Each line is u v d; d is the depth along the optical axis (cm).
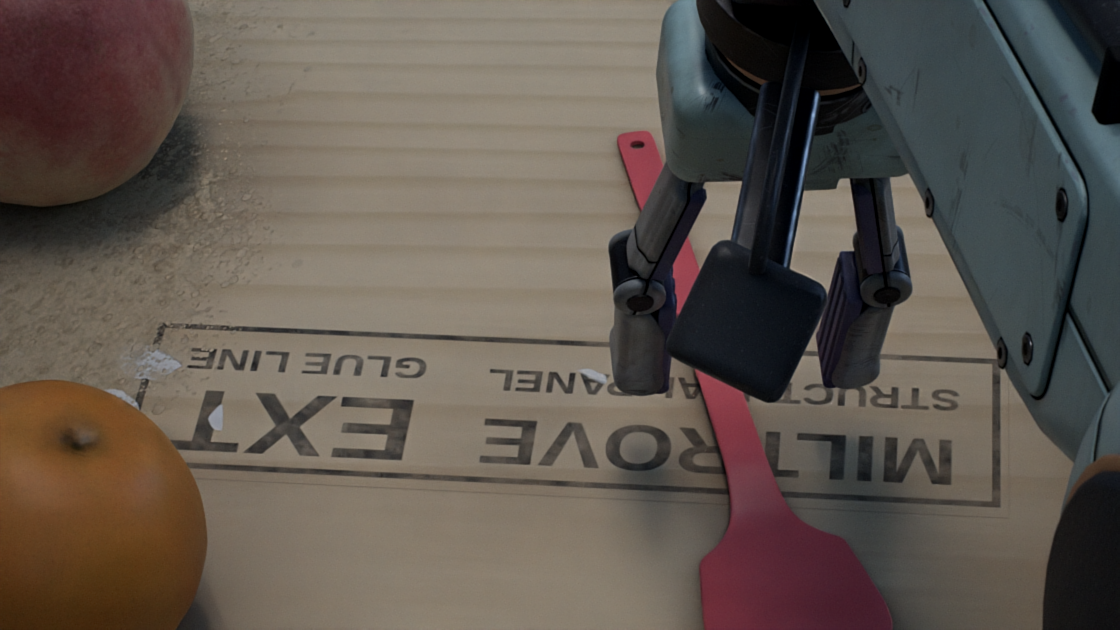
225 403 76.6
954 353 76.9
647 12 88.6
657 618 70.5
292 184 83.1
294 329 78.6
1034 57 38.4
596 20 88.4
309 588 71.6
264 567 72.2
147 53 79.0
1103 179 36.1
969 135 40.5
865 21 44.8
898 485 73.5
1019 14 39.1
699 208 66.2
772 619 69.8
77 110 78.2
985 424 74.9
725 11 60.2
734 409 74.9
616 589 71.2
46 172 79.1
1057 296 37.4
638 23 88.2
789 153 58.7
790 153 58.7
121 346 78.3
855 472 73.8
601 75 86.4
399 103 85.7
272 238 81.4
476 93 85.9
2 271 80.7
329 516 73.4
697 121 62.3
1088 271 36.6
